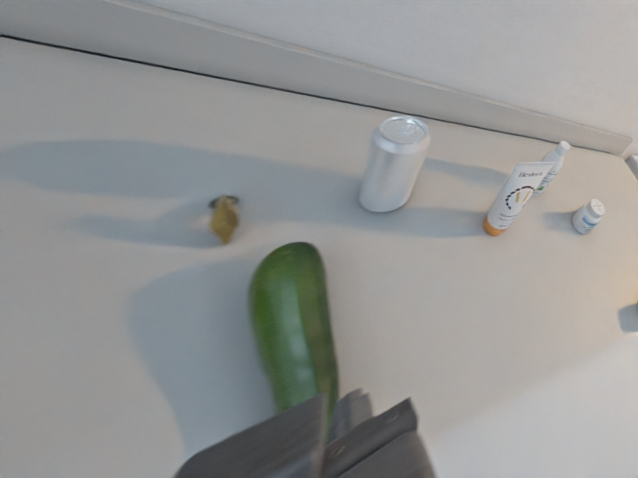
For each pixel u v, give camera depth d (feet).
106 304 0.645
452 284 1.099
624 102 2.666
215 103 1.140
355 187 1.189
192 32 1.103
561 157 1.646
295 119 1.284
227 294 0.758
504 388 0.932
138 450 0.540
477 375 0.919
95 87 0.958
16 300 0.590
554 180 2.069
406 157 0.993
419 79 1.672
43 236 0.669
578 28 1.873
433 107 1.787
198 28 1.101
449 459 0.746
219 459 0.226
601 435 0.979
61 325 0.596
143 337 0.638
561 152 1.623
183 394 0.611
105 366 0.587
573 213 1.884
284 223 0.953
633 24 2.033
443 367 0.887
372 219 1.124
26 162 0.744
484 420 0.844
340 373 0.759
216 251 0.810
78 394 0.550
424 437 0.752
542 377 1.019
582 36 1.932
